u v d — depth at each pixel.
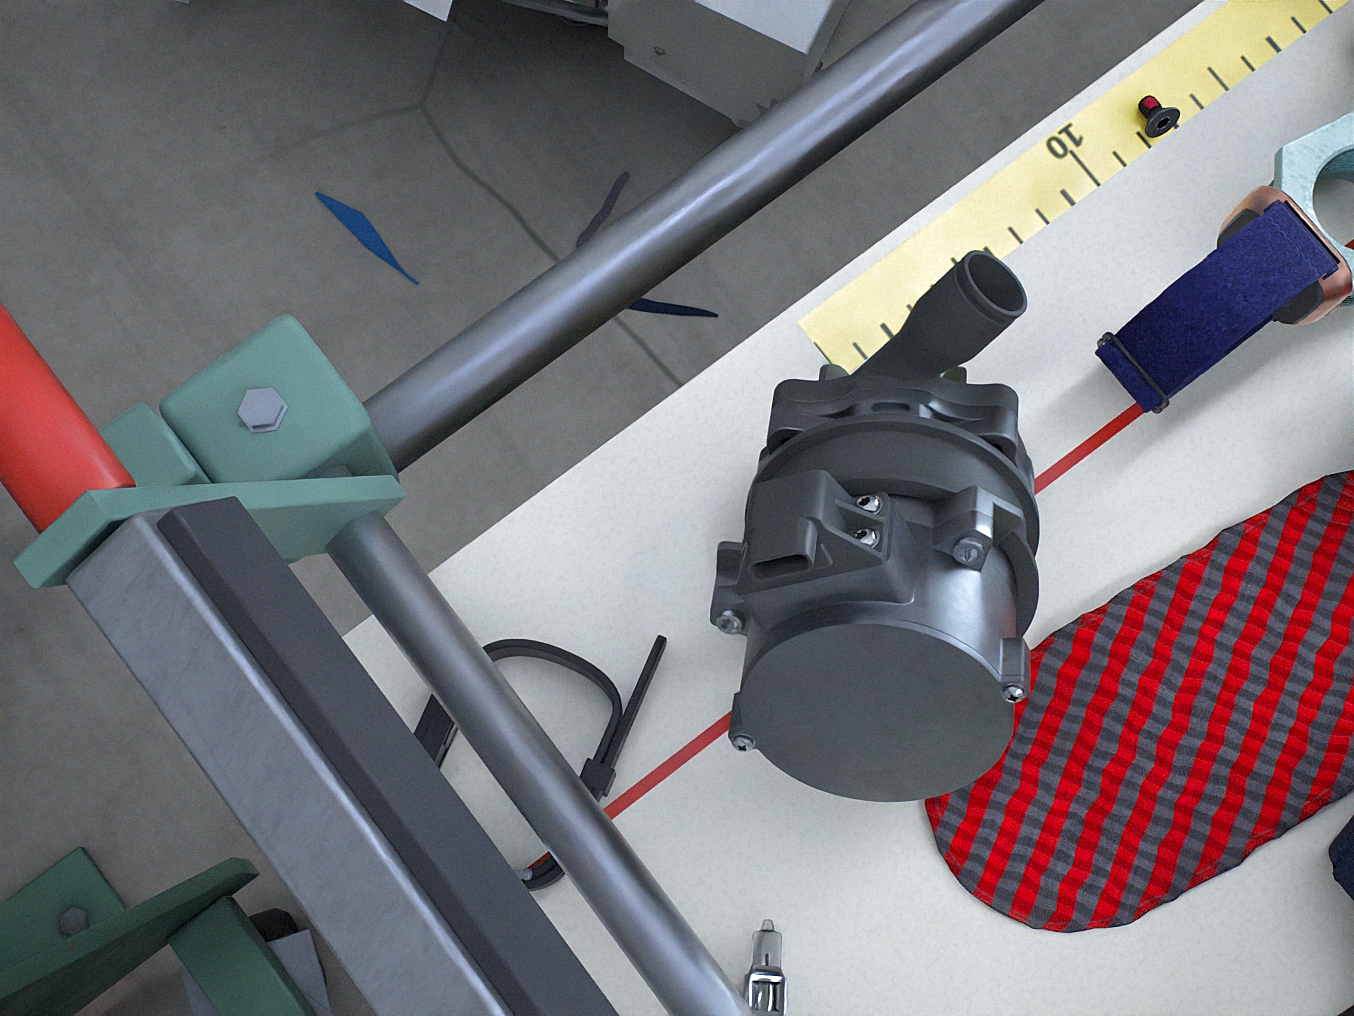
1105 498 0.619
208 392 0.551
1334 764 0.592
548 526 0.613
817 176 1.530
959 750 0.523
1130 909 0.592
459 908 0.405
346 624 1.459
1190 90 0.643
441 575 0.609
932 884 0.596
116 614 0.421
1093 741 0.598
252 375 0.552
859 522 0.498
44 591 1.458
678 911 0.548
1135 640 0.603
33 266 1.501
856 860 0.597
